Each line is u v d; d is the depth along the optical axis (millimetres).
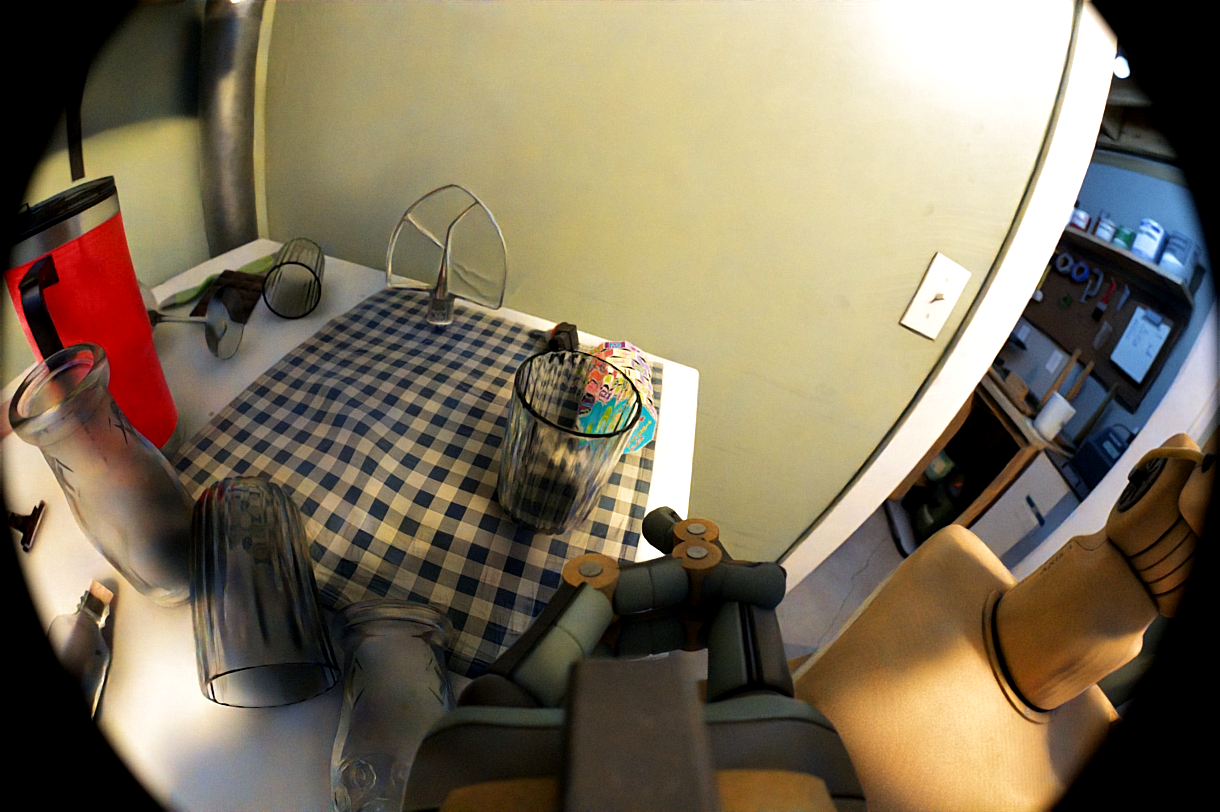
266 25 372
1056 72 209
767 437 632
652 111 417
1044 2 158
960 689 138
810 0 294
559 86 419
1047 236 324
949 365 469
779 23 321
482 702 55
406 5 370
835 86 346
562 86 419
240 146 407
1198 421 277
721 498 728
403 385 314
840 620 1225
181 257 441
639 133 436
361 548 195
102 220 91
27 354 170
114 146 228
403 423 281
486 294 606
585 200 497
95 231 88
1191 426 300
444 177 514
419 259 597
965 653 159
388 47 409
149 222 350
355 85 447
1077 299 1126
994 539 1051
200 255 482
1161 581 63
